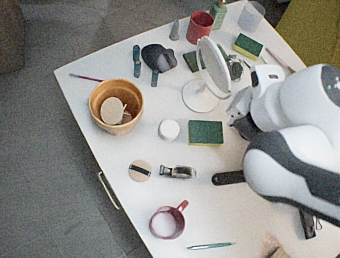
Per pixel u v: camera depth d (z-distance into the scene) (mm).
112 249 1329
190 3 2079
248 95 519
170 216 708
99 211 1396
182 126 817
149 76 867
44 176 1416
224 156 799
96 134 769
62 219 1346
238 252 697
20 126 1500
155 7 2006
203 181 762
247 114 510
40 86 1620
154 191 732
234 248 700
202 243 695
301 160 303
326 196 262
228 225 723
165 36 940
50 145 1488
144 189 730
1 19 1251
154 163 762
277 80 475
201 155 790
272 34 1029
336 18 1120
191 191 746
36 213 1333
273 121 437
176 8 2033
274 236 726
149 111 820
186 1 2082
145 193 726
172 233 692
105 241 1340
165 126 769
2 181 1361
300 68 983
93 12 1909
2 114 1509
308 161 299
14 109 1534
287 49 1010
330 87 325
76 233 1331
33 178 1401
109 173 732
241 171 768
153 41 924
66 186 1417
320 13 1168
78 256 1286
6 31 1332
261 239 719
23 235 1273
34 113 1545
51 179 1417
